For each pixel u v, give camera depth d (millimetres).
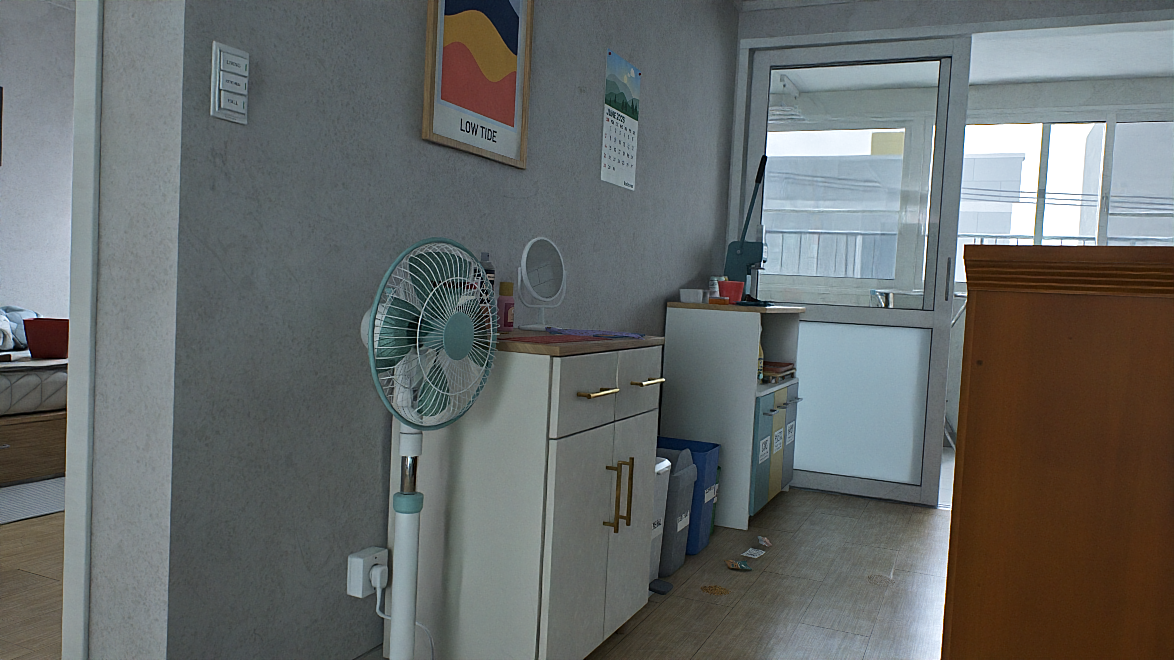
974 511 1480
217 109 1406
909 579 2859
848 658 2199
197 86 1381
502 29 2199
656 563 2585
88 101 1426
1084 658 1383
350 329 1756
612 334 2113
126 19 1402
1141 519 1335
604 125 2824
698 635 2297
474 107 2105
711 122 3899
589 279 2806
